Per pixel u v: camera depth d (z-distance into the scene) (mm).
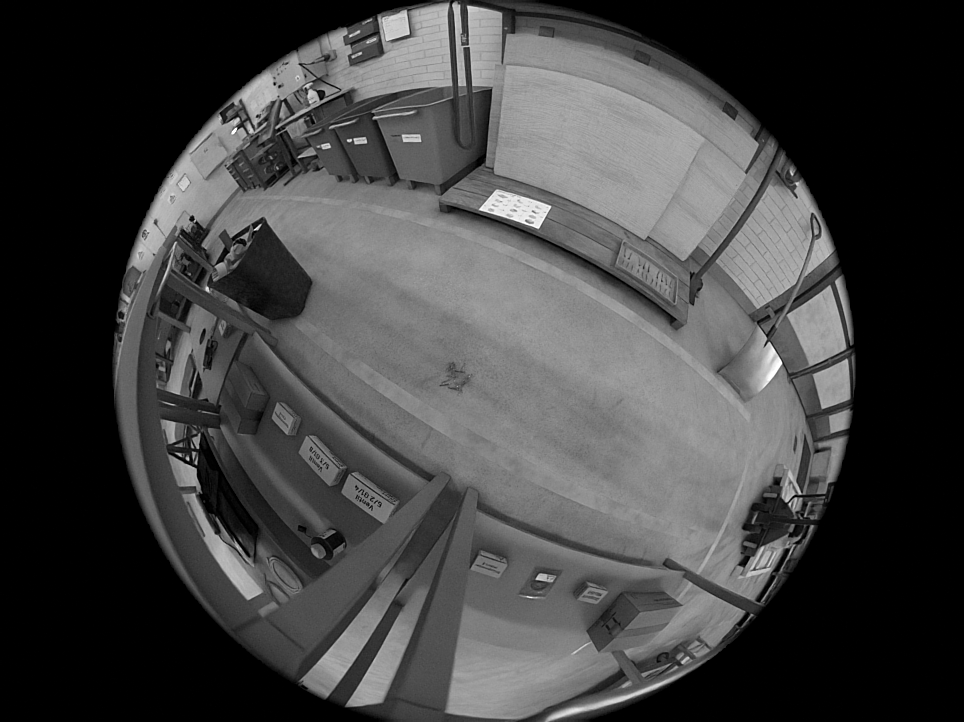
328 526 573
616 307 949
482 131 915
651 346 905
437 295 964
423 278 987
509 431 832
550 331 921
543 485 782
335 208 1166
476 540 579
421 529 741
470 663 501
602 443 813
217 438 790
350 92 704
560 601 503
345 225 1107
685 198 635
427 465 804
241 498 551
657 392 855
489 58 435
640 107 353
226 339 755
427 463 806
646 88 262
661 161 535
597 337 915
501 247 1024
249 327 715
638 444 806
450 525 592
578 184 896
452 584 225
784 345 758
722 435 786
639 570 512
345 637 505
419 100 686
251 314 986
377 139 779
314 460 585
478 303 952
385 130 691
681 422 818
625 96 340
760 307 826
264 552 485
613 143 599
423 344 913
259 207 1359
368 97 795
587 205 977
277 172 1408
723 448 768
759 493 643
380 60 409
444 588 210
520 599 514
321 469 579
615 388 863
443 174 970
